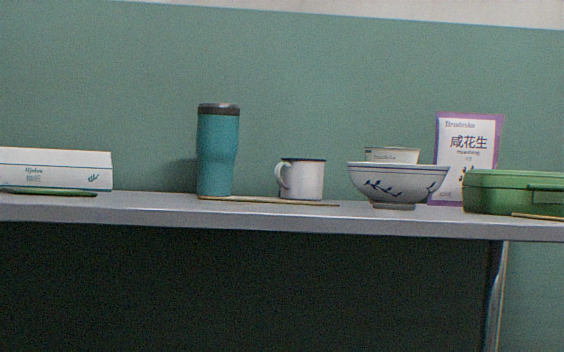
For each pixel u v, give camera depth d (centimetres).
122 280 206.2
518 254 215.4
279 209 148.4
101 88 200.0
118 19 198.4
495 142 197.2
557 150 213.0
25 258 203.2
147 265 206.4
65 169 185.0
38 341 206.0
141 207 134.1
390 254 212.1
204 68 201.8
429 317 215.2
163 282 207.3
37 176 184.6
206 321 209.6
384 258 212.1
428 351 216.3
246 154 205.3
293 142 206.1
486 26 207.2
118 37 198.9
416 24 205.5
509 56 208.7
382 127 207.8
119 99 200.7
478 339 217.2
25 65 197.6
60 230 203.2
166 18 199.4
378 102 207.0
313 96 205.2
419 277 213.6
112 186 186.6
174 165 204.0
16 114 198.8
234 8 200.9
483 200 165.9
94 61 199.0
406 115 208.0
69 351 207.1
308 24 202.9
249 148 205.2
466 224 138.6
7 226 201.8
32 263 203.5
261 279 209.6
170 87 201.5
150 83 201.0
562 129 212.4
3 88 197.8
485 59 208.2
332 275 211.3
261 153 205.7
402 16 205.1
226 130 189.3
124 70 200.0
